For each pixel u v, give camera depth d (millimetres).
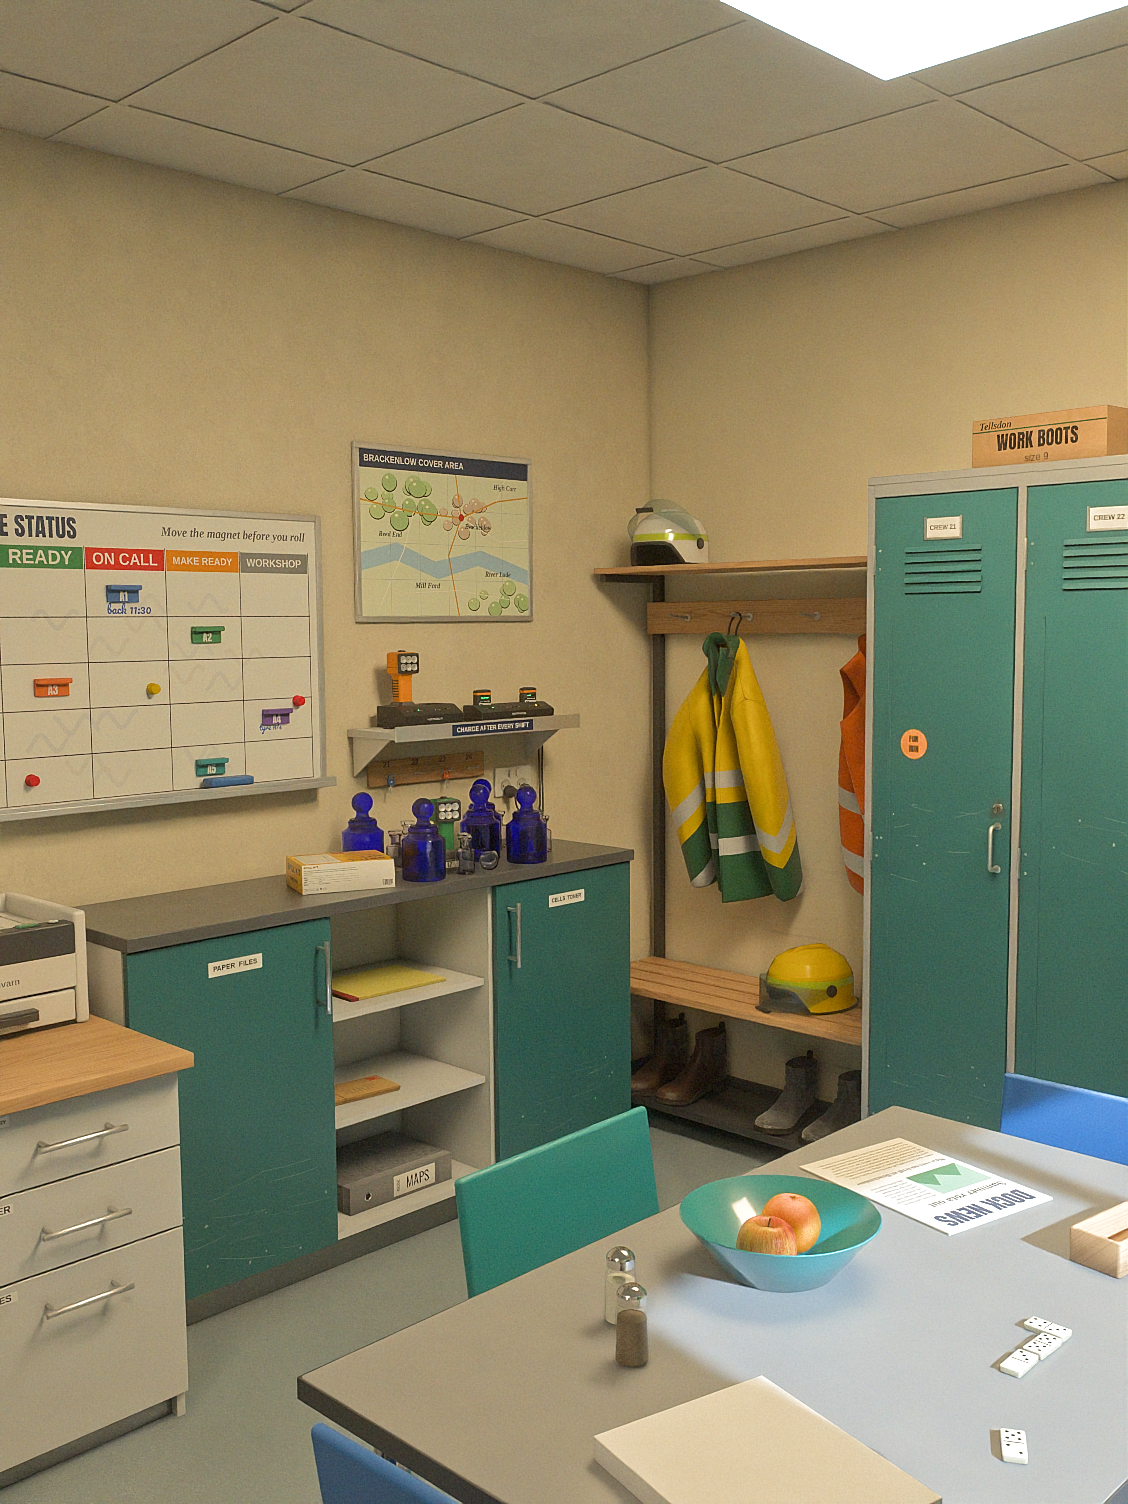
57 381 3192
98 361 3258
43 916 2986
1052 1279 1759
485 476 4106
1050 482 3167
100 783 3306
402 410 3888
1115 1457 1384
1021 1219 1935
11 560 3125
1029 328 3694
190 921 3113
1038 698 3223
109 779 3322
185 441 3427
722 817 4260
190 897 3390
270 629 3610
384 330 3829
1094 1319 1657
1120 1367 1550
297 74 2791
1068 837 3198
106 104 2929
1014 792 3281
